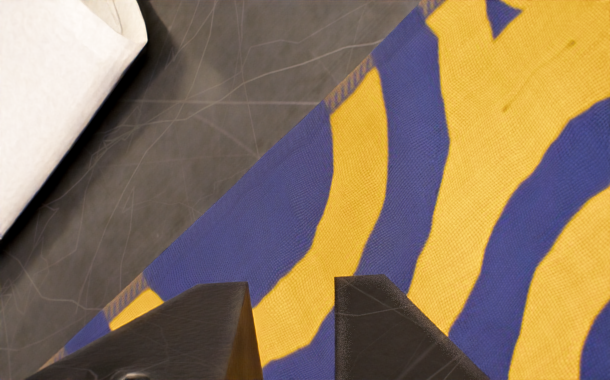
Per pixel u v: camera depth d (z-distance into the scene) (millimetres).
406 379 118
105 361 113
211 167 276
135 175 289
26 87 290
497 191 231
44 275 300
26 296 302
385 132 249
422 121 244
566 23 230
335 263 248
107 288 286
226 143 275
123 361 112
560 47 230
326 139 257
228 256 266
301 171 259
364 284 126
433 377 118
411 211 241
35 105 291
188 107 284
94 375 111
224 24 284
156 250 280
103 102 292
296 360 249
